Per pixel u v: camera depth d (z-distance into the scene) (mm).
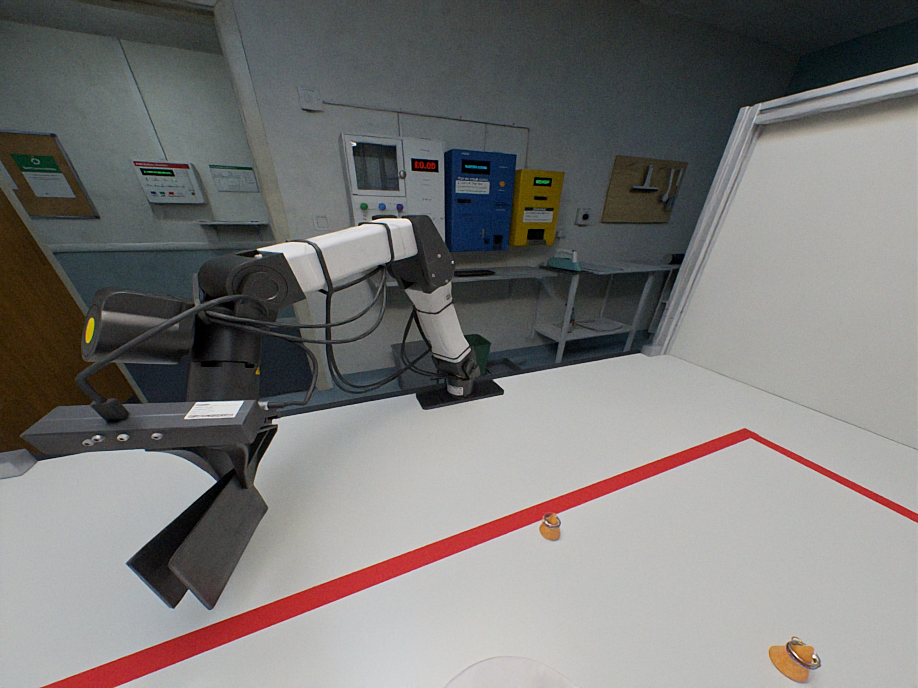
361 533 417
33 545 397
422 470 523
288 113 1400
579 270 1983
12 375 1102
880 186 565
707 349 884
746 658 302
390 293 1969
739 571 377
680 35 1843
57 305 1344
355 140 1379
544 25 1582
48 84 2075
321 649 305
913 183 534
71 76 2093
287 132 1429
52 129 2171
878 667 297
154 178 2402
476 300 2222
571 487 493
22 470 504
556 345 2731
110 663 293
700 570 377
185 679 284
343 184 1603
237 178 2638
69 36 2015
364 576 367
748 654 305
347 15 1318
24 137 2137
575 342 2800
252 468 342
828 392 677
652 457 557
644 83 1904
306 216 1612
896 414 598
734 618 332
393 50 1423
